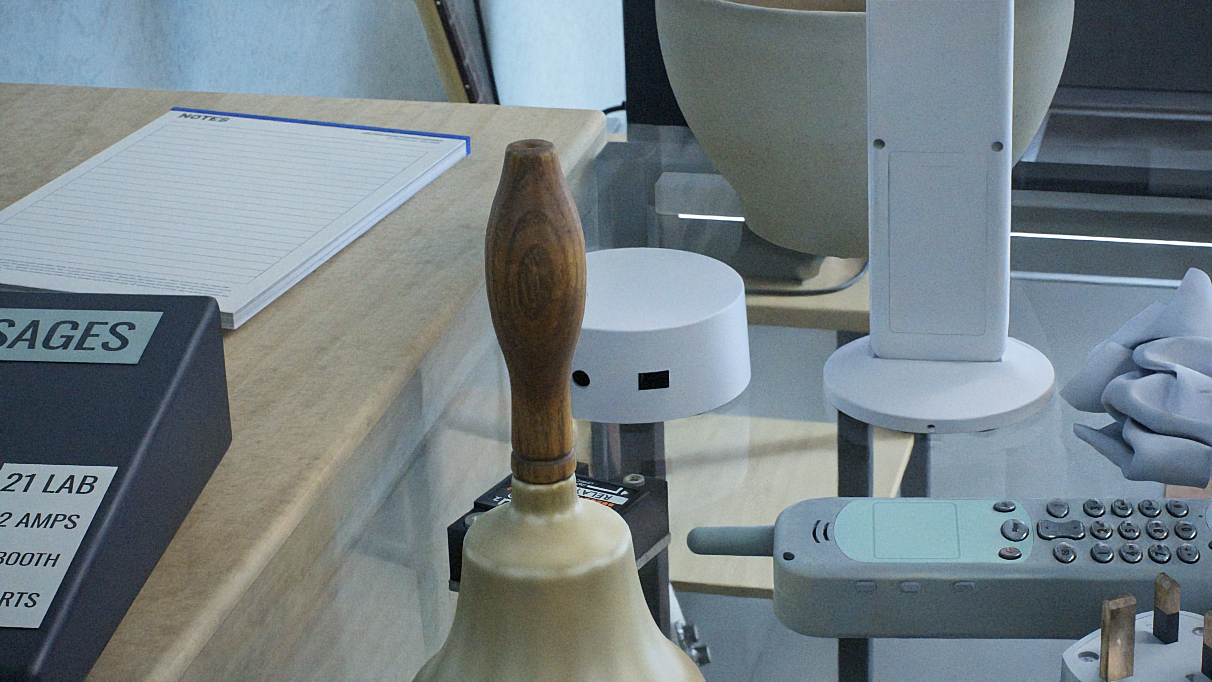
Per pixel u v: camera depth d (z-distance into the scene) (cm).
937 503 81.7
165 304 89.0
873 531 80.2
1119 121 409.3
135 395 84.6
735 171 105.0
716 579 257.0
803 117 100.7
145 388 84.9
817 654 270.2
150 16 188.1
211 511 88.1
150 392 84.7
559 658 72.9
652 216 121.5
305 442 92.6
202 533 86.8
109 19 181.8
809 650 271.0
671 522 267.9
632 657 73.8
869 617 78.7
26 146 121.4
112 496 80.2
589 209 121.4
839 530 80.3
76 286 103.4
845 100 99.9
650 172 119.6
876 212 91.2
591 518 73.7
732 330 93.5
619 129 295.8
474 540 73.7
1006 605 78.2
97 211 110.9
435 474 102.2
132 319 88.2
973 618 78.5
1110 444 88.5
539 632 72.7
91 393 84.8
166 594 83.2
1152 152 396.6
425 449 101.3
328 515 91.3
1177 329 90.8
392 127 122.0
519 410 72.4
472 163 117.3
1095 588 77.8
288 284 104.4
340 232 108.0
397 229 110.5
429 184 115.1
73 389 85.0
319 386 96.7
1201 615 77.9
